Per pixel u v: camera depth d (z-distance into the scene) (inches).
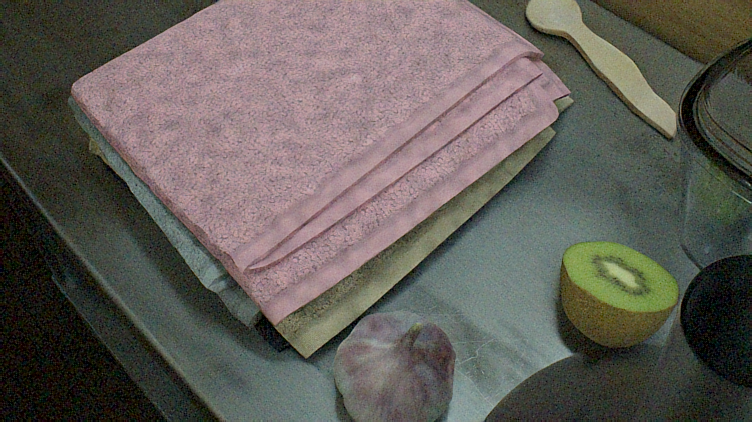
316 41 19.61
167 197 17.11
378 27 19.86
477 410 15.87
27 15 24.30
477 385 16.23
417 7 20.28
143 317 17.44
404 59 19.11
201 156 17.37
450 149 17.97
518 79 18.93
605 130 20.62
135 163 17.72
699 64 22.03
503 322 17.18
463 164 17.91
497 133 18.40
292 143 17.54
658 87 21.53
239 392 16.24
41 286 56.39
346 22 20.02
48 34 23.69
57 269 46.04
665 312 15.51
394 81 18.66
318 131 17.75
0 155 20.65
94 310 46.36
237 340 17.05
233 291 16.46
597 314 15.61
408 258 17.70
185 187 16.80
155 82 18.89
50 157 20.54
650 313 15.35
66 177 20.10
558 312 17.29
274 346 16.83
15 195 41.52
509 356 16.64
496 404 15.94
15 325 54.22
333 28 19.89
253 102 18.37
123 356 44.36
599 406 13.57
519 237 18.61
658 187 19.38
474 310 17.40
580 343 16.77
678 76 21.76
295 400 16.11
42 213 19.45
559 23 22.99
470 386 16.23
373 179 17.14
